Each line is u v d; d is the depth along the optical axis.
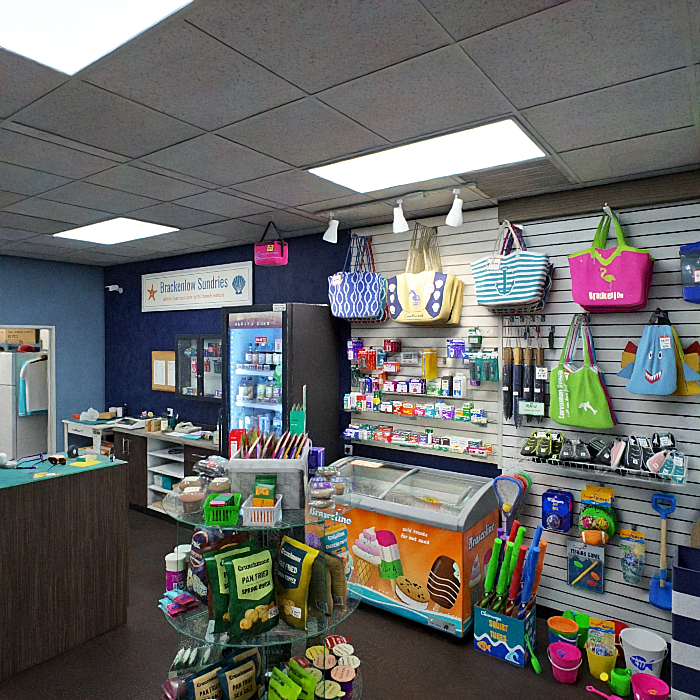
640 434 3.115
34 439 7.122
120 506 3.384
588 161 2.774
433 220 3.913
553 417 3.126
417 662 3.012
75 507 3.148
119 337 6.543
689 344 2.964
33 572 2.960
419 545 3.289
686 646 2.584
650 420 3.083
